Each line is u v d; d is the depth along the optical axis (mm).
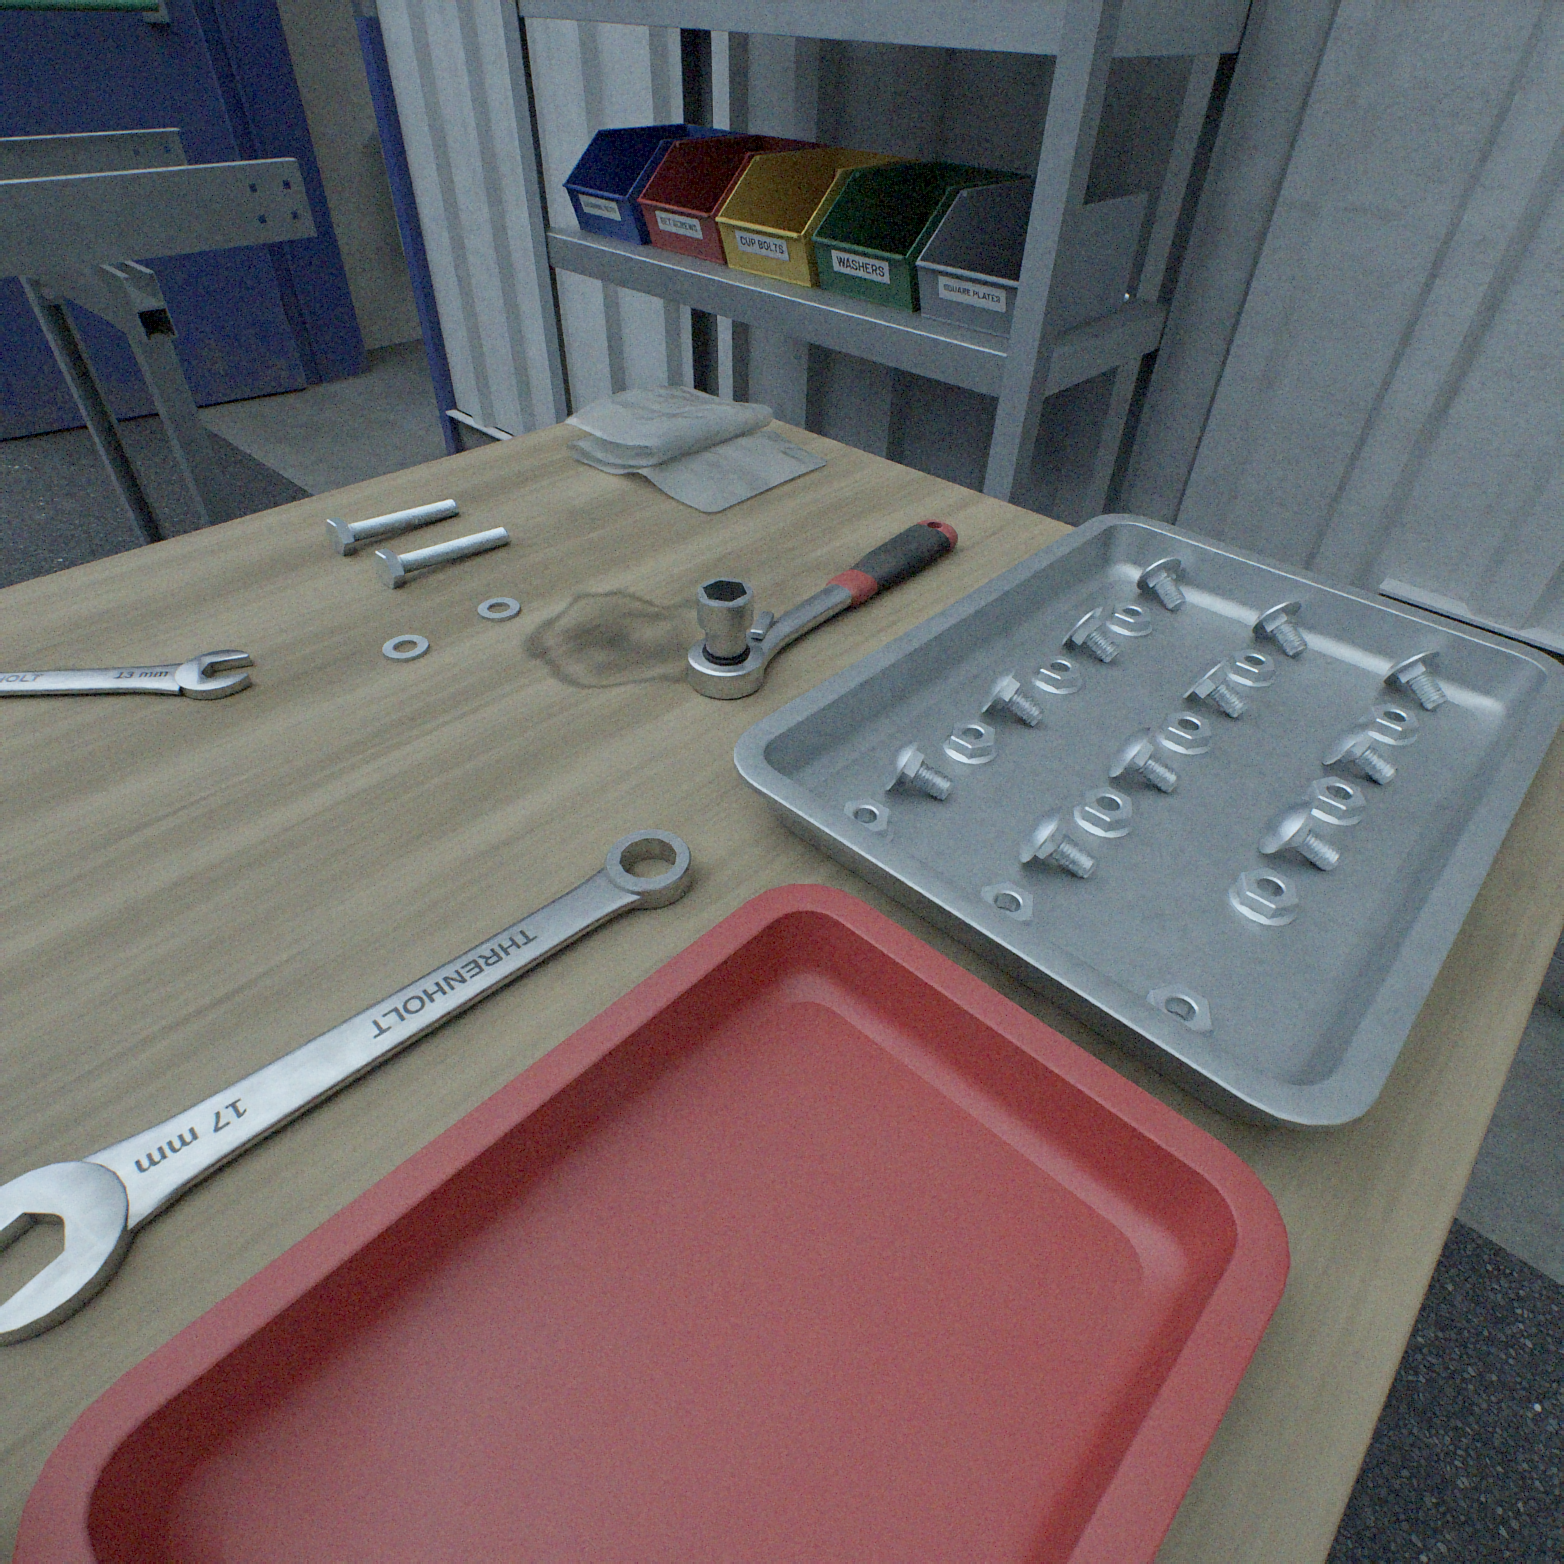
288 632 436
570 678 414
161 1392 177
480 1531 183
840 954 278
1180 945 302
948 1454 195
